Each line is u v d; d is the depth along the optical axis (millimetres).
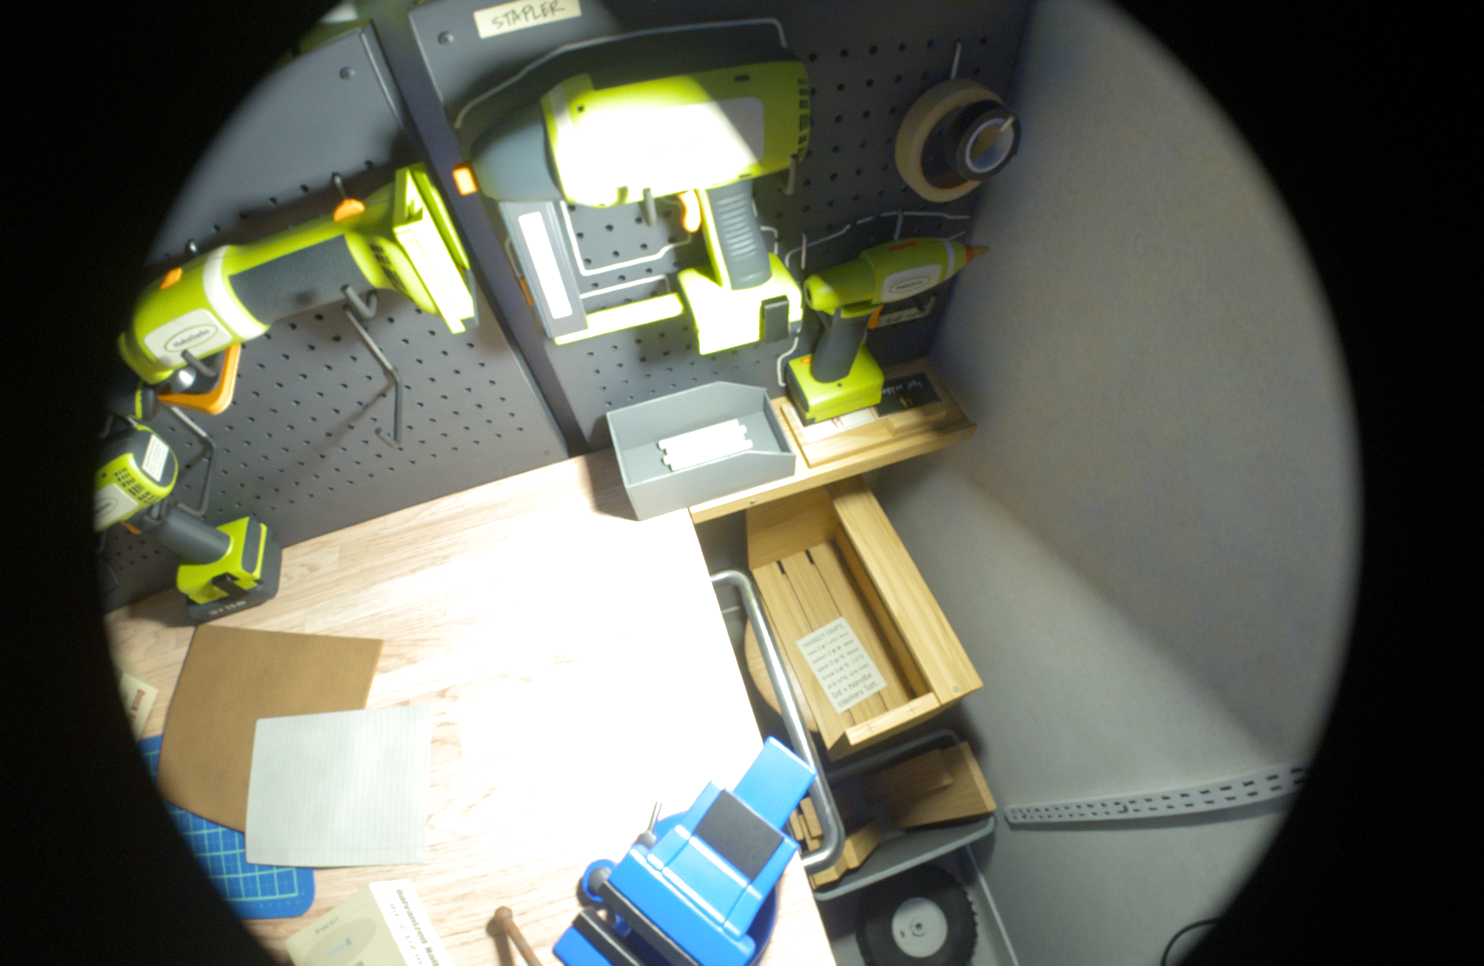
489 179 332
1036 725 745
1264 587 360
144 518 412
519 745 514
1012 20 382
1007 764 862
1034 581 665
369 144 334
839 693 932
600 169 334
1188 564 430
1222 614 405
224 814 476
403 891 434
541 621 575
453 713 531
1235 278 320
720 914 329
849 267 508
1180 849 498
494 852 467
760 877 366
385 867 462
